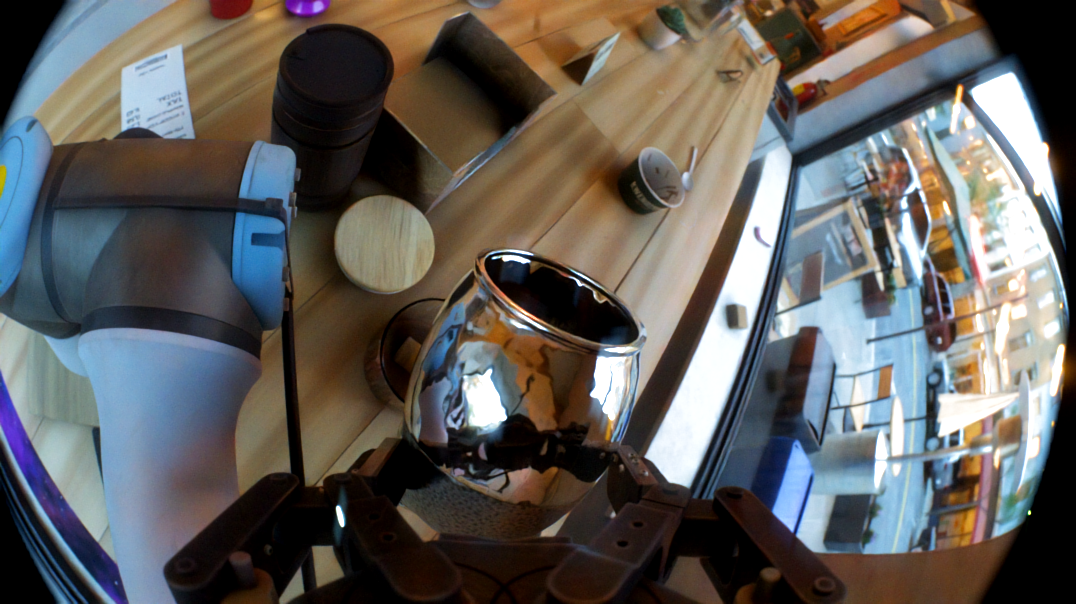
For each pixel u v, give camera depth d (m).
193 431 0.114
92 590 0.260
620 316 0.171
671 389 1.235
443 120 0.419
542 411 0.117
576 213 0.508
